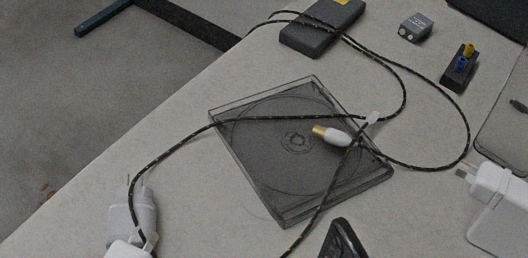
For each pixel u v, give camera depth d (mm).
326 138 464
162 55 1808
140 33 1881
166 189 434
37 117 1560
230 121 474
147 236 376
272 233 416
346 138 463
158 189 433
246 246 406
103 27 1890
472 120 528
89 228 400
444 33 630
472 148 500
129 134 470
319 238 417
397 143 495
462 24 651
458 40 624
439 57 594
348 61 569
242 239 410
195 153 463
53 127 1540
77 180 429
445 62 589
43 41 1812
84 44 1816
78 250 385
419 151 490
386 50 590
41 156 1460
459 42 621
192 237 406
